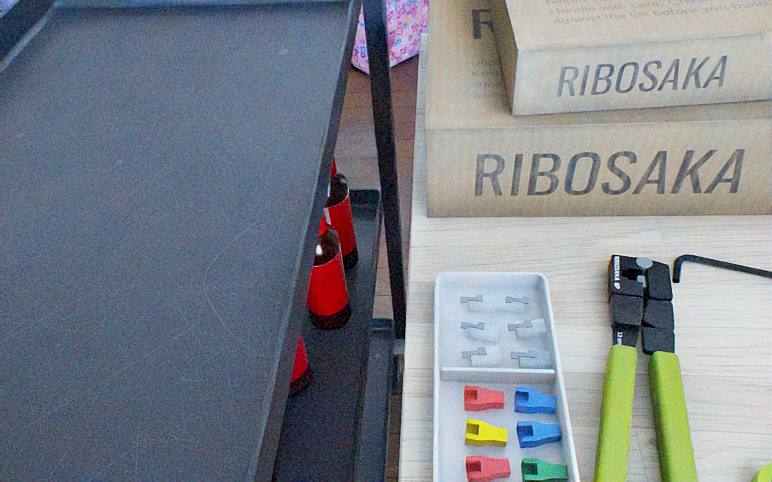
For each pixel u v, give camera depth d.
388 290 1.433
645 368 0.425
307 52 0.652
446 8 0.595
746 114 0.451
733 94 0.455
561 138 0.468
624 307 0.441
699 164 0.478
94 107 0.606
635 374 0.422
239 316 0.417
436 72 0.520
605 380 0.412
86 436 0.365
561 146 0.473
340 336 0.807
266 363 0.390
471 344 0.443
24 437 0.367
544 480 0.365
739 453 0.382
